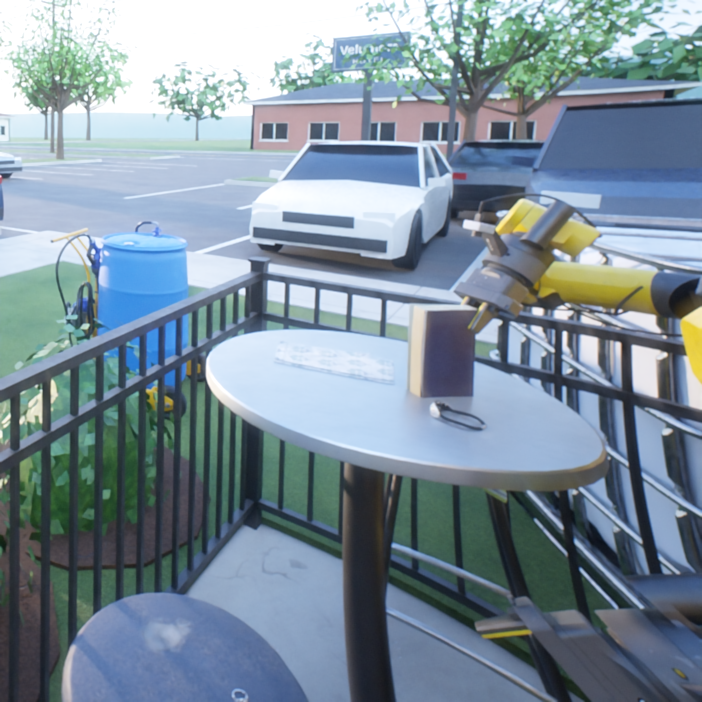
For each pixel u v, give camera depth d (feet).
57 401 7.733
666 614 3.031
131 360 11.198
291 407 3.879
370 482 4.259
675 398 6.196
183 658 3.192
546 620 3.164
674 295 4.198
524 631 3.173
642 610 3.097
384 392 4.124
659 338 5.712
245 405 3.902
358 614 4.371
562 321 5.986
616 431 6.927
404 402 3.978
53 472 7.704
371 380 4.306
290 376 4.366
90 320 12.260
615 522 6.943
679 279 4.210
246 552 7.622
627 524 6.900
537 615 3.151
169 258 11.099
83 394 8.131
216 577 7.198
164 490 8.624
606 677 3.061
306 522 7.642
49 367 4.599
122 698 2.988
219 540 7.265
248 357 4.716
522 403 4.040
